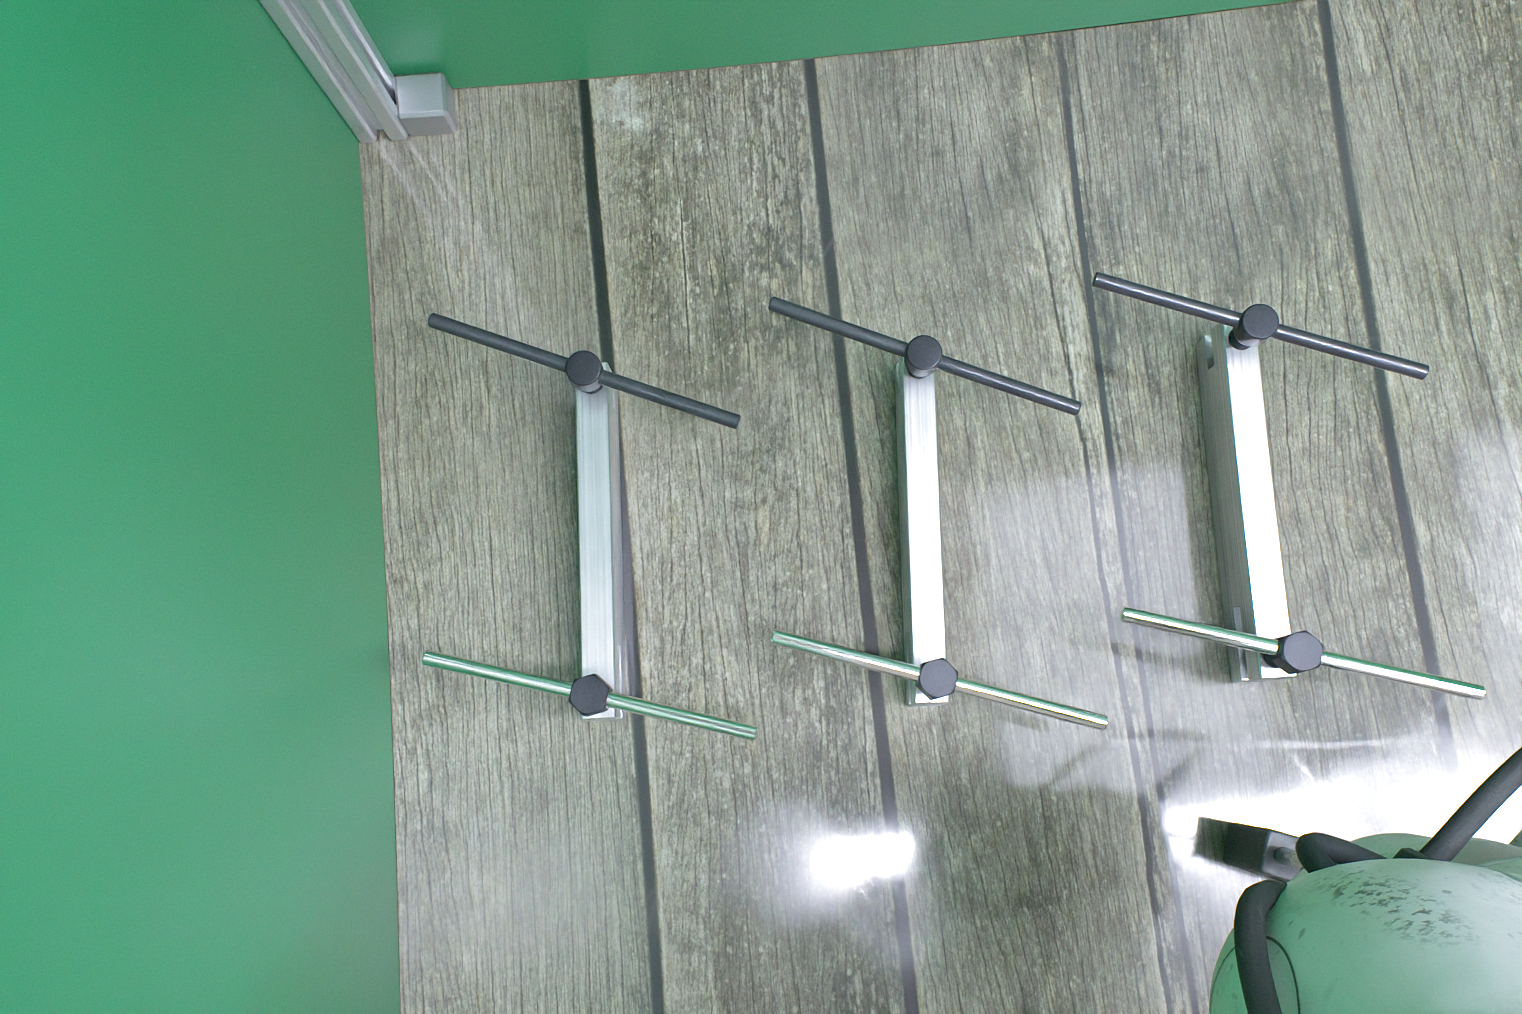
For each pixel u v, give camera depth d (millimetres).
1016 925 507
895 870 511
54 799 285
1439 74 558
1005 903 509
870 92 560
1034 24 555
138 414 336
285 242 455
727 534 531
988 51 562
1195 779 515
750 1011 503
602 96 560
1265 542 497
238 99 428
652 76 561
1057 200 552
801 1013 503
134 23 362
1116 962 505
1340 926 240
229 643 376
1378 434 536
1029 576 528
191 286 376
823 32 543
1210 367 528
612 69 555
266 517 412
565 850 513
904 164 555
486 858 513
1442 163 552
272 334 433
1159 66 560
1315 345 491
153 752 328
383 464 537
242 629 386
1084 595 527
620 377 490
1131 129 556
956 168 554
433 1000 505
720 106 559
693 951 507
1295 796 514
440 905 510
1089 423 537
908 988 504
